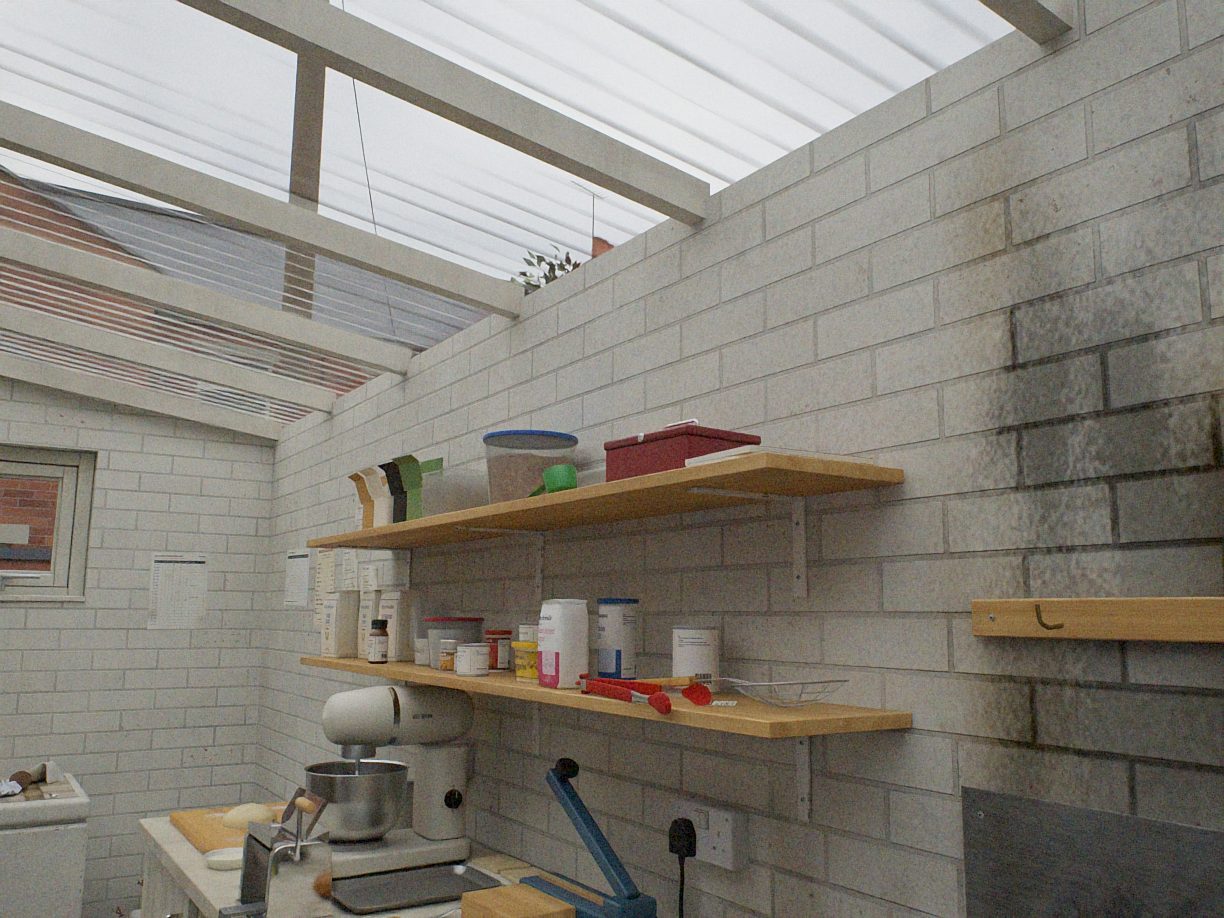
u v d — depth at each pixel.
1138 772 1.049
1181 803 1.010
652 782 1.757
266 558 4.078
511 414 2.346
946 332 1.309
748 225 1.672
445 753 2.135
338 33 1.429
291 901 1.659
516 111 1.580
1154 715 1.041
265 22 1.374
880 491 1.379
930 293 1.337
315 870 1.686
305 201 7.298
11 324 3.006
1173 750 1.021
